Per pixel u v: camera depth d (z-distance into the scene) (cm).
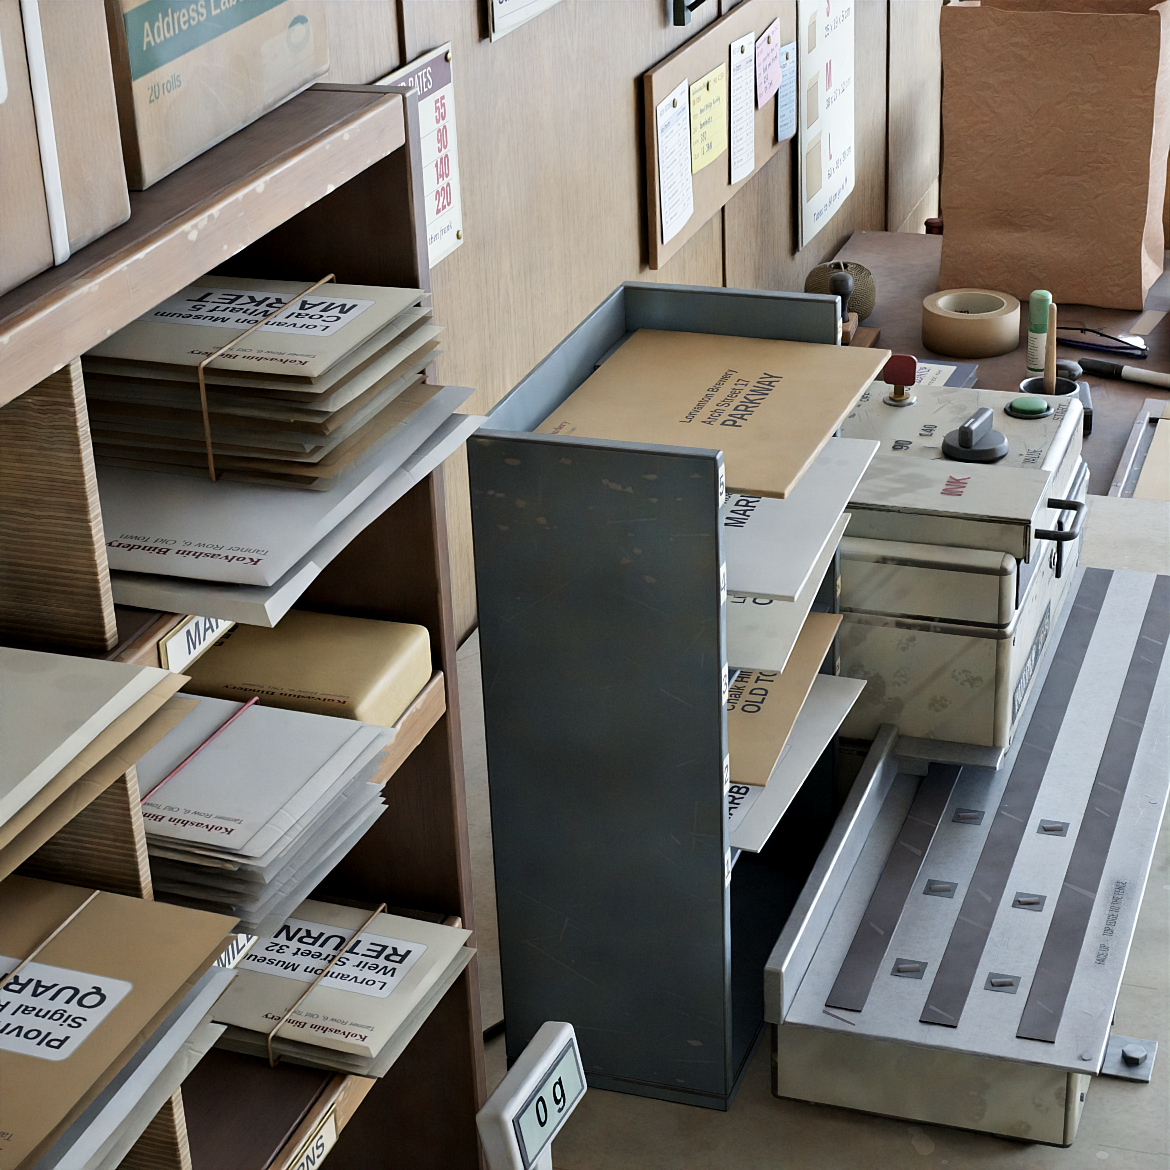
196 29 95.3
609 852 135.4
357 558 116.4
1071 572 181.3
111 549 93.6
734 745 136.6
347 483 98.8
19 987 85.3
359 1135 132.4
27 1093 79.6
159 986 85.0
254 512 96.4
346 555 116.5
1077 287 287.5
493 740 134.8
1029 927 143.1
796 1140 137.9
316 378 97.0
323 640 113.5
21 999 84.6
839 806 163.9
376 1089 130.5
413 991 114.4
